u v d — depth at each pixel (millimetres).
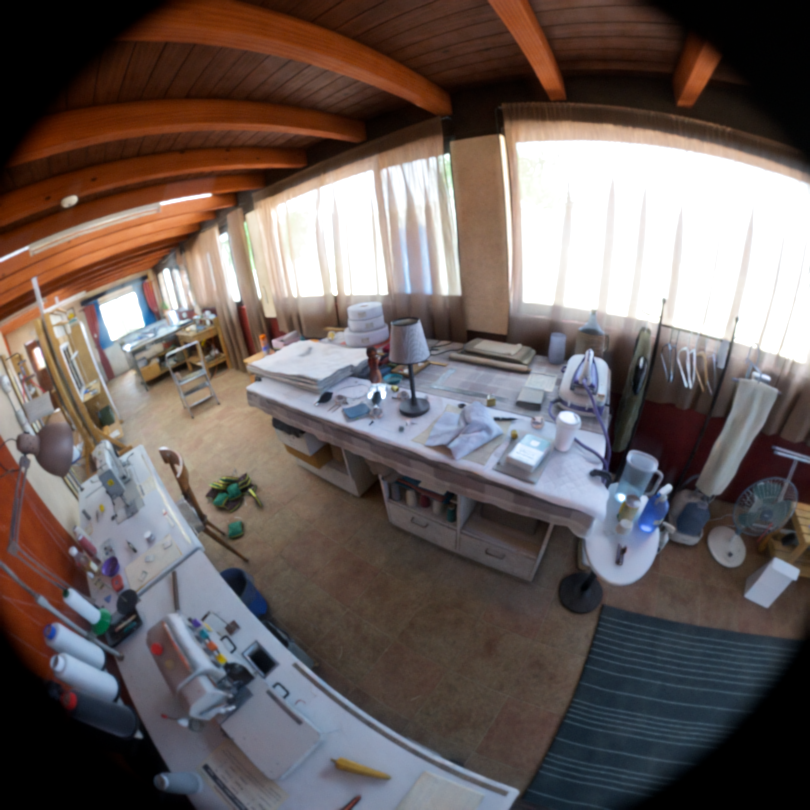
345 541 1784
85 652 291
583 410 1186
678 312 1212
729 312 1018
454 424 1225
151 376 4677
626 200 1129
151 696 380
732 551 1064
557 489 862
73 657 253
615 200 1151
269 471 2427
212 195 2615
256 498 2017
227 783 238
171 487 2265
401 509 1703
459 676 1015
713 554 1130
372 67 834
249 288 3298
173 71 519
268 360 2014
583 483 863
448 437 1112
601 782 399
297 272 2739
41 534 615
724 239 869
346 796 265
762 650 503
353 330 2234
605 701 730
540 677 934
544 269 1600
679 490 1476
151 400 4141
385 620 1311
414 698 939
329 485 2244
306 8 440
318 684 518
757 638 573
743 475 1276
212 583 762
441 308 2103
